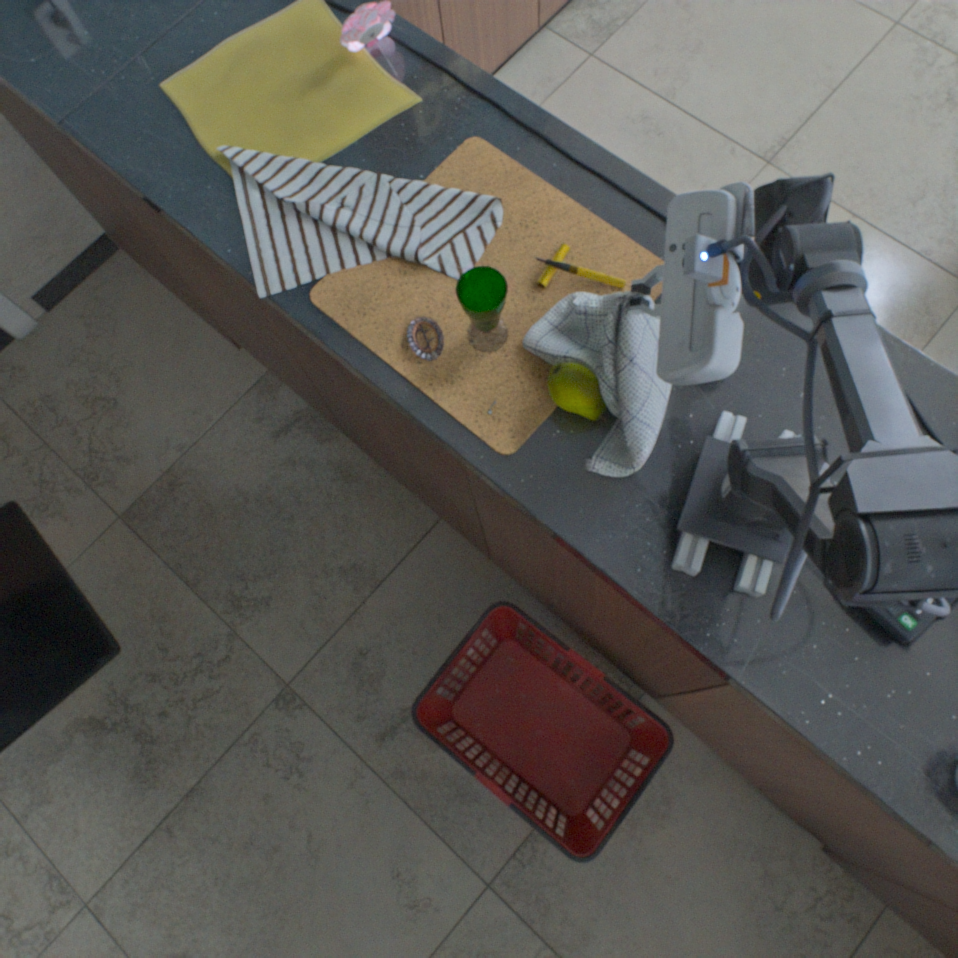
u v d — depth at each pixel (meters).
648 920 1.543
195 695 1.741
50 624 1.785
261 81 1.233
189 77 1.245
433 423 1.036
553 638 1.489
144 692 1.751
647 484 0.989
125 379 1.999
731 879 1.554
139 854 1.647
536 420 1.022
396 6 1.662
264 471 1.894
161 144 1.212
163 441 1.938
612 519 0.979
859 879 1.495
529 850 1.596
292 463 1.895
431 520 1.826
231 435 1.929
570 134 1.162
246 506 1.869
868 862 1.258
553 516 0.985
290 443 1.911
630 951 1.528
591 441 1.012
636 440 0.958
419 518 1.829
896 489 0.530
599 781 1.623
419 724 1.459
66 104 1.251
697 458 0.995
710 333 0.767
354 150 1.182
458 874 1.592
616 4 2.260
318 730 1.699
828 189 0.675
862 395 0.571
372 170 1.168
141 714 1.737
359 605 1.777
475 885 1.584
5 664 1.752
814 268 0.634
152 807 1.674
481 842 1.607
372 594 1.782
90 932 1.608
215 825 1.654
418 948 1.556
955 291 1.908
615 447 1.002
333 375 1.244
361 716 1.701
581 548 0.970
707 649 0.923
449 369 1.054
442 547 1.804
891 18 2.174
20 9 1.322
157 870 1.635
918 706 0.887
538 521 0.996
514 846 1.601
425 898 1.583
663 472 0.993
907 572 0.518
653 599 0.945
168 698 1.743
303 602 1.788
